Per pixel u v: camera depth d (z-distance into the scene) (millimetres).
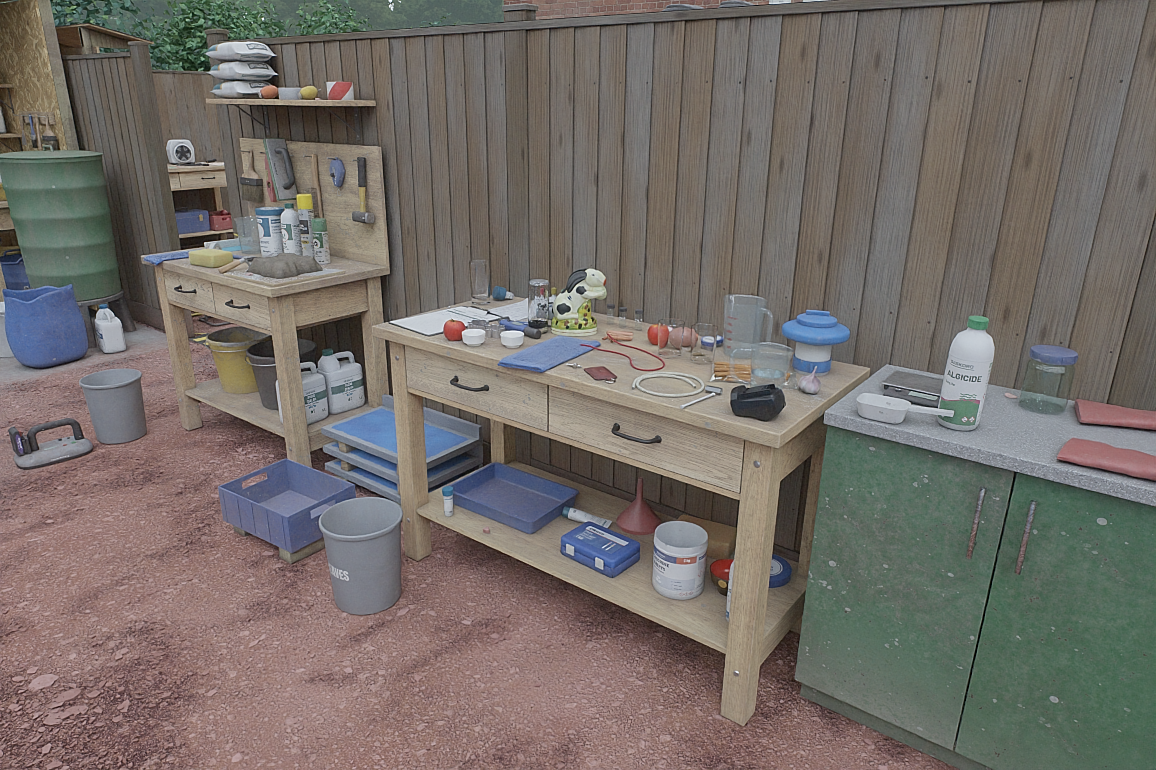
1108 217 1848
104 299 5177
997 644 1743
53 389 4429
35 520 3061
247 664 2295
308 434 3359
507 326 2481
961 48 1938
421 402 2653
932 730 1896
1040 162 1900
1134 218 1815
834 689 2035
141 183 5171
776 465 1849
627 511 2633
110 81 5061
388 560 2486
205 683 2221
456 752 1993
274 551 2870
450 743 2021
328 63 3394
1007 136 1926
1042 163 1897
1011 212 1967
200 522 3061
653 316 2706
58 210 4863
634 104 2535
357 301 3411
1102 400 1949
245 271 3258
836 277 2281
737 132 2345
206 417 4061
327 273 3235
